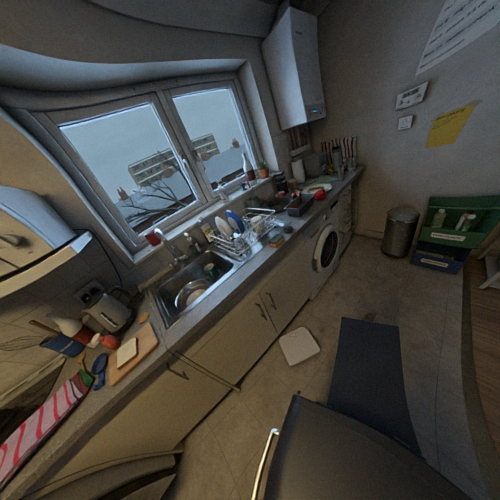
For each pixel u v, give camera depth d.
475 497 0.566
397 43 0.891
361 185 1.626
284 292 1.096
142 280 0.991
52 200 0.618
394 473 0.231
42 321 0.681
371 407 0.353
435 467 0.601
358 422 0.282
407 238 1.339
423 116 0.972
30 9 0.509
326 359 1.081
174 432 0.774
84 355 0.679
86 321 0.733
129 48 0.638
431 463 0.607
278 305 1.092
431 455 0.616
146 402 0.611
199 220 1.131
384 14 0.878
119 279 0.898
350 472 0.241
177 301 0.904
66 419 0.461
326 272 1.543
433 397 0.714
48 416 0.458
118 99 0.777
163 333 0.654
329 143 1.552
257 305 0.904
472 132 0.887
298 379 1.044
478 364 0.752
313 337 1.245
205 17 0.771
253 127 1.401
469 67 0.809
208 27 0.798
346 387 0.411
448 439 0.631
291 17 0.842
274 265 0.940
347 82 1.149
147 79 0.805
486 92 0.815
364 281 1.461
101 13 0.579
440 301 1.036
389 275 1.397
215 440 0.882
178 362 0.675
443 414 0.673
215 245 1.158
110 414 0.516
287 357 1.152
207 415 1.020
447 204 1.121
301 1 0.993
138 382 0.527
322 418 0.310
